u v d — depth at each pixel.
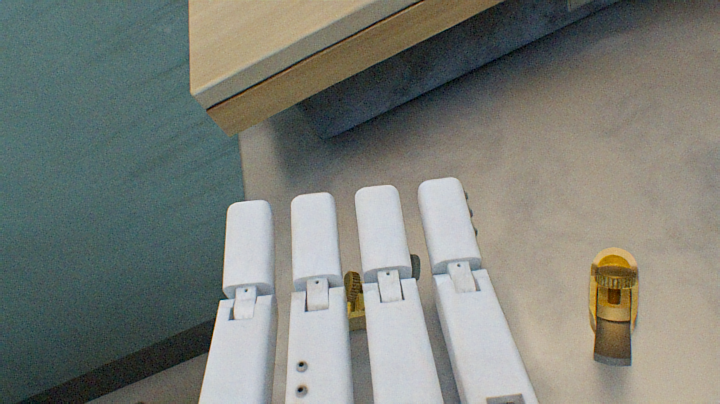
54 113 0.604
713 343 0.164
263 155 0.302
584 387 0.172
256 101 0.218
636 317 0.177
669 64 0.227
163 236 0.829
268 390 0.117
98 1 0.516
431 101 0.272
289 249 0.255
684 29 0.235
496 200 0.224
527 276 0.201
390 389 0.107
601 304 0.162
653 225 0.192
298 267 0.138
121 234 0.801
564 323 0.186
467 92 0.266
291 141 0.299
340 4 0.200
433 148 0.254
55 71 0.563
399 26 0.206
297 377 0.112
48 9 0.510
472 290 0.132
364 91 0.262
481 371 0.109
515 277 0.202
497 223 0.218
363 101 0.267
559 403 0.172
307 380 0.111
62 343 1.010
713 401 0.156
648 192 0.200
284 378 0.217
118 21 0.537
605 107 0.228
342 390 0.108
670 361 0.166
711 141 0.201
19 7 0.501
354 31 0.202
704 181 0.193
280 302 0.240
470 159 0.242
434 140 0.257
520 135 0.238
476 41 0.254
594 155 0.218
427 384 0.107
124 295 0.932
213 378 0.114
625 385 0.167
